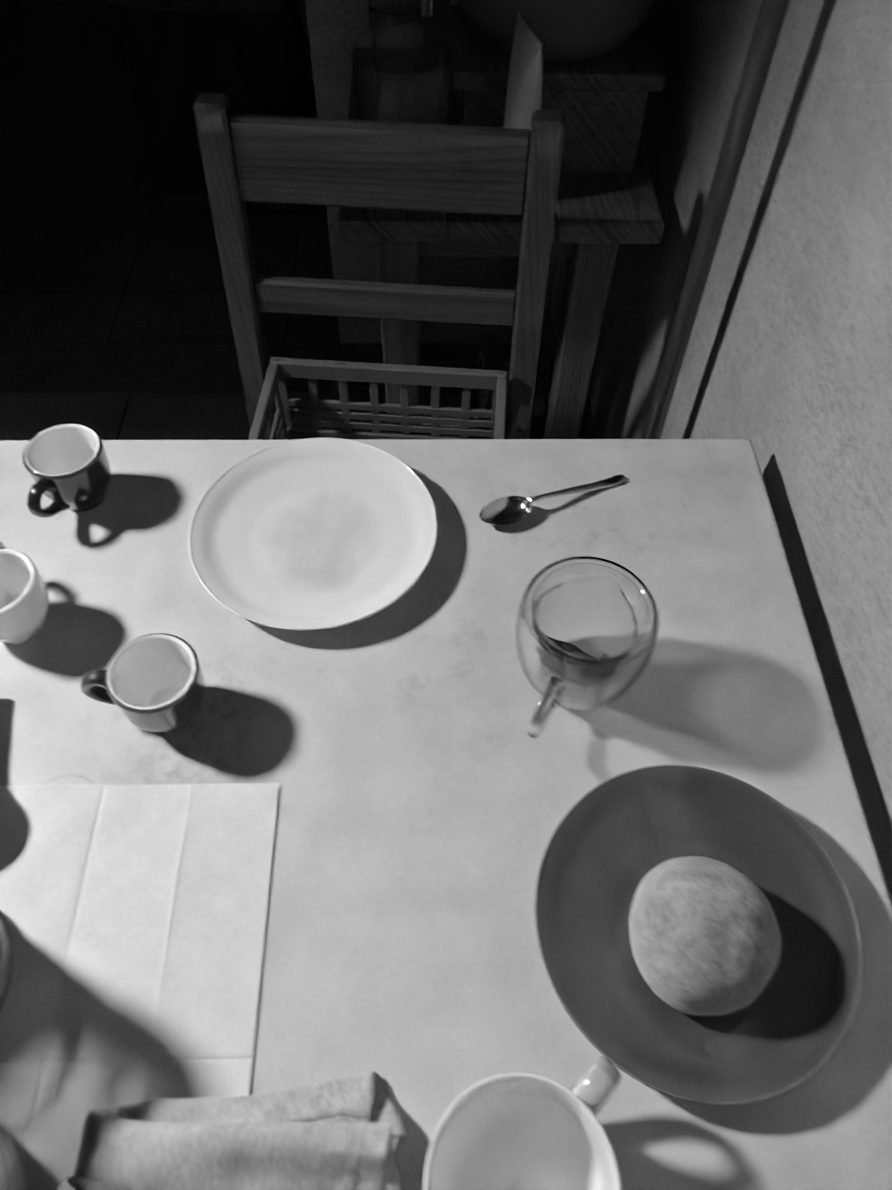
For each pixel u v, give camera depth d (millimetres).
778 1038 512
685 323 939
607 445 802
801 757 627
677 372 995
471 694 652
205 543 710
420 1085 505
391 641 677
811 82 740
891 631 618
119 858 576
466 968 542
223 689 651
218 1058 510
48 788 603
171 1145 450
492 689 654
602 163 1131
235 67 1959
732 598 706
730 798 593
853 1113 500
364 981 536
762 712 647
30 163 2454
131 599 696
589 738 633
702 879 519
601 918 554
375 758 621
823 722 643
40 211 2321
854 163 667
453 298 1058
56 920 553
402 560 709
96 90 2697
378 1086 501
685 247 1100
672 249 1158
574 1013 510
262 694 649
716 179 814
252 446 794
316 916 558
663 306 1203
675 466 788
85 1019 521
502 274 1709
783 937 549
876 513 637
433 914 560
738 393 917
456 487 770
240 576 699
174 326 2059
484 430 1189
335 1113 479
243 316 1088
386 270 1171
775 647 680
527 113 994
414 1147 487
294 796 604
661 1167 484
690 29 1074
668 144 1174
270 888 568
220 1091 500
